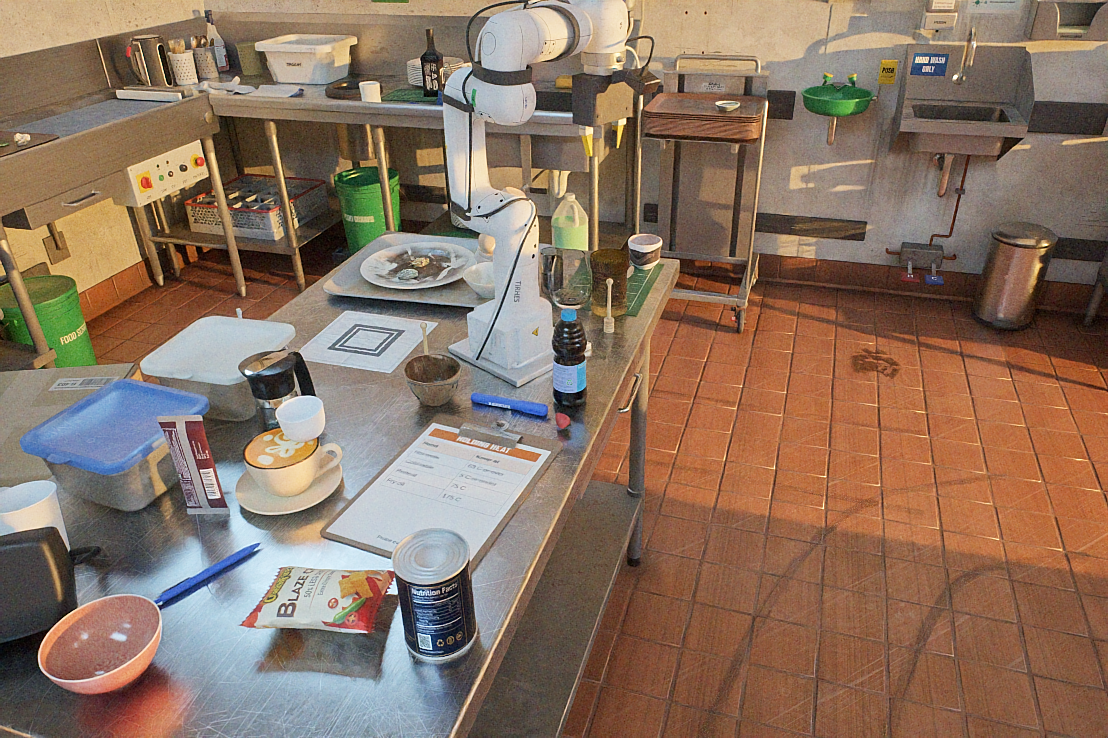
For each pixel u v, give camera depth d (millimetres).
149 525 1126
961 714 1869
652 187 3902
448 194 4144
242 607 992
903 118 3083
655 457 2736
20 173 2712
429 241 1992
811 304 3704
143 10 3801
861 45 3338
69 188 2897
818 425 2876
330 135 4297
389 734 837
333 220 4113
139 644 924
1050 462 2663
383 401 1388
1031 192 3411
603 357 1501
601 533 2042
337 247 4432
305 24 4012
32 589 919
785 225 3773
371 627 913
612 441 2821
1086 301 3546
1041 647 2024
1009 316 3410
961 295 3696
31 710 872
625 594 2209
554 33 1272
